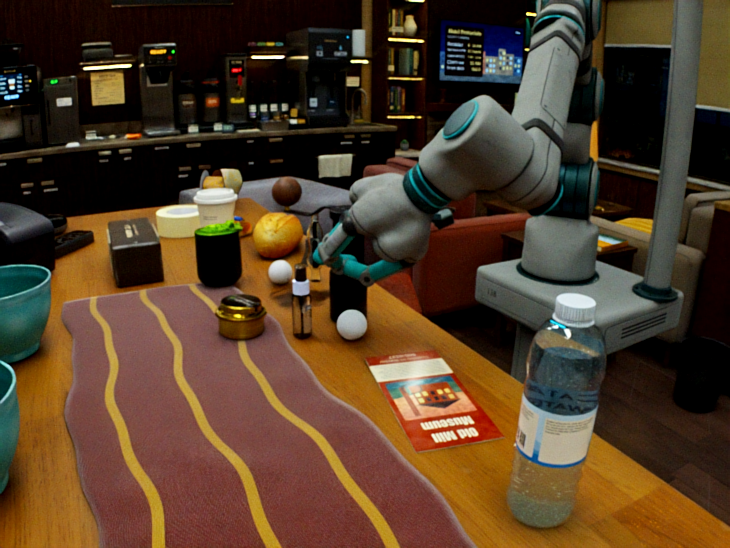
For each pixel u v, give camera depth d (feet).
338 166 14.430
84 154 11.898
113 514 1.532
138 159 12.466
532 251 3.646
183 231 4.358
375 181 2.267
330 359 2.519
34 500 1.567
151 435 1.929
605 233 9.243
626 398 7.774
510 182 2.020
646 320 3.262
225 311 2.637
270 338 2.685
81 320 2.832
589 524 1.526
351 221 2.201
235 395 2.207
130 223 3.771
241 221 4.528
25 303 2.285
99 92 13.403
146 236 3.455
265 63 15.056
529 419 1.452
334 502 1.640
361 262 2.806
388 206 2.149
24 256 3.267
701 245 8.034
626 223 9.889
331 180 14.706
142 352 2.528
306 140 14.082
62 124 11.958
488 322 10.359
